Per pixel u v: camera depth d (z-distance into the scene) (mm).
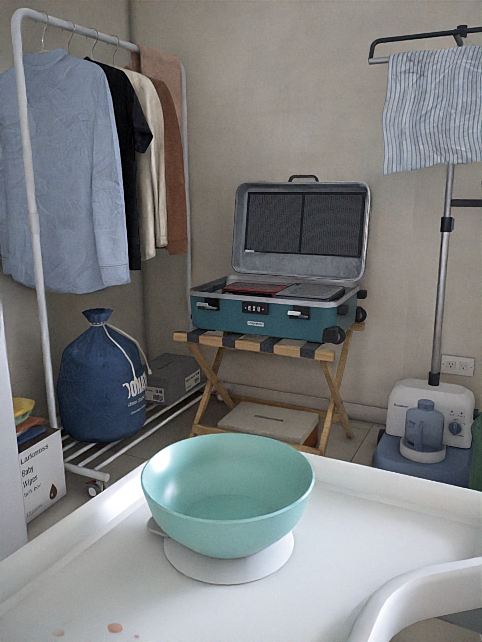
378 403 2379
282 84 2260
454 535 419
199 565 380
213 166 2474
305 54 2194
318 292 1999
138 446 2206
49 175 1770
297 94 2242
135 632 332
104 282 1738
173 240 2016
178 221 2005
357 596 359
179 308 2720
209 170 2487
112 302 2584
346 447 2182
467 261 2100
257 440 455
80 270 1791
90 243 1765
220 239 2539
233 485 450
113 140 1609
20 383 2135
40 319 1785
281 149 2321
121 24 2451
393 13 2026
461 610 363
